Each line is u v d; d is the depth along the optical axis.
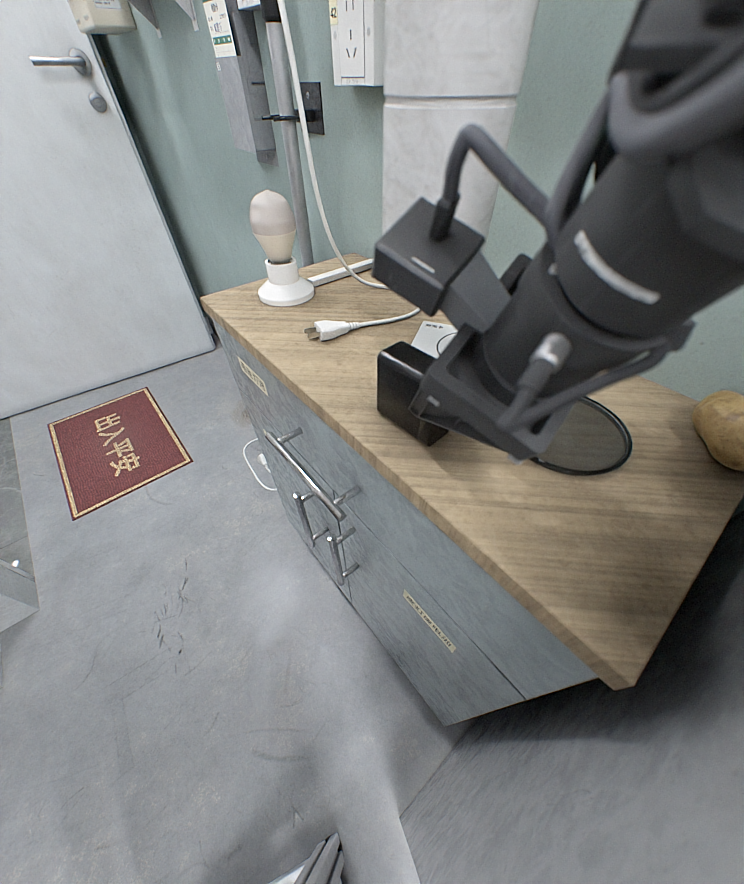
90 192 1.185
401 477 0.284
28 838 0.642
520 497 0.269
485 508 0.263
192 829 0.648
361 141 0.513
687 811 0.151
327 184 0.615
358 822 0.653
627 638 0.202
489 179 0.224
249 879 0.607
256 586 0.956
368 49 0.403
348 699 0.782
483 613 0.298
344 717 0.760
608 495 0.270
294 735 0.740
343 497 0.380
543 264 0.128
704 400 0.294
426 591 0.389
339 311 0.484
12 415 1.452
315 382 0.373
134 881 0.607
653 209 0.088
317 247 0.735
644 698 0.249
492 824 0.301
